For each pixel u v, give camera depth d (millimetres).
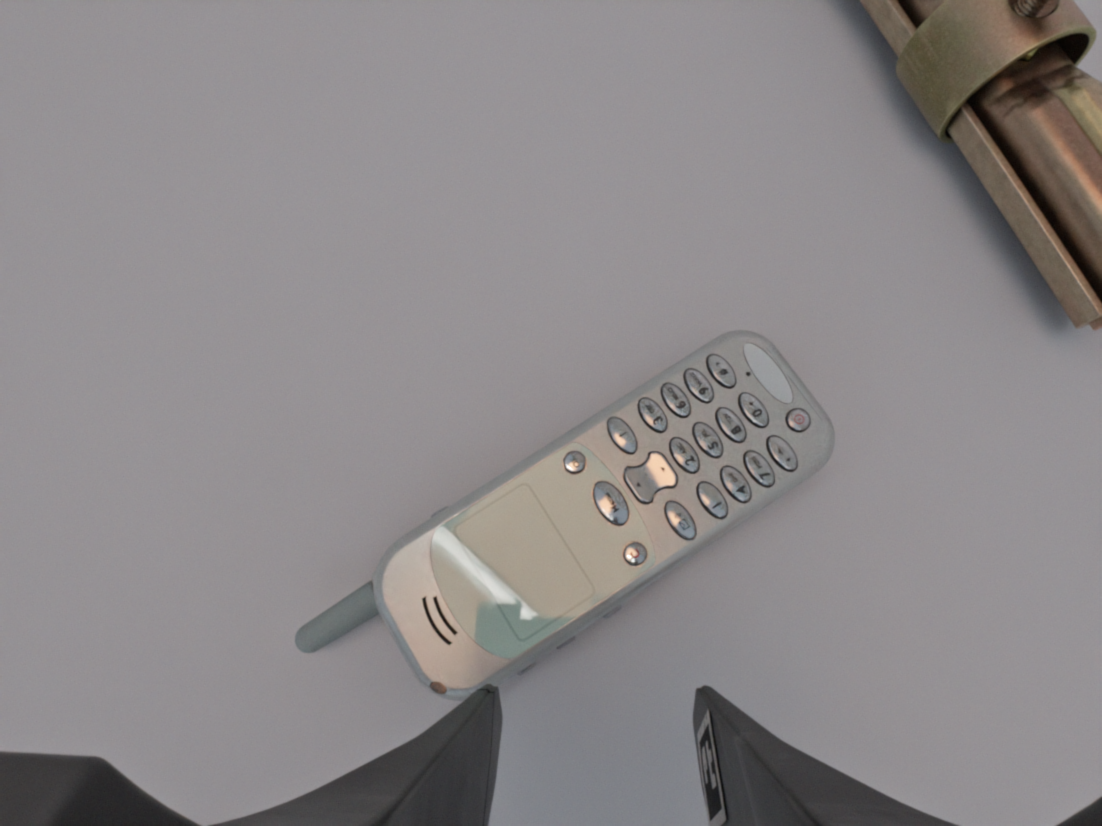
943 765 182
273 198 232
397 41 247
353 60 245
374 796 77
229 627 197
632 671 191
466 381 214
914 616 192
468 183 231
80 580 202
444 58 244
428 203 230
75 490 209
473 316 219
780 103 235
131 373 218
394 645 195
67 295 225
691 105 236
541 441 208
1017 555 195
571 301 219
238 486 208
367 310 221
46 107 245
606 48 243
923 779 182
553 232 225
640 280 220
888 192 225
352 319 220
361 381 215
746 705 188
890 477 202
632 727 187
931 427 205
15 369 219
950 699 186
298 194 232
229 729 190
